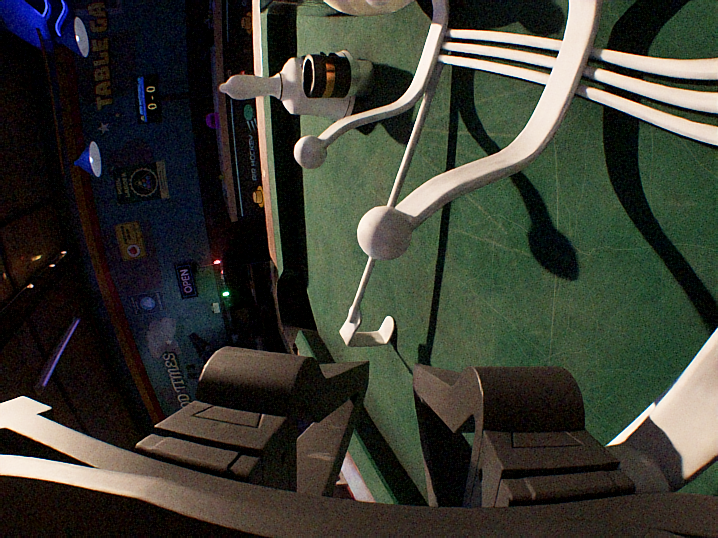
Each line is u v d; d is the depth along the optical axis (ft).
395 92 0.780
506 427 0.166
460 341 0.728
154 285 12.488
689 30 0.235
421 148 0.734
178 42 9.519
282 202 1.832
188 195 11.793
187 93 9.239
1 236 6.409
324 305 1.734
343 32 0.967
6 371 5.854
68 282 10.350
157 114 9.043
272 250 2.207
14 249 6.974
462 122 0.595
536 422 0.164
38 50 7.163
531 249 0.509
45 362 7.754
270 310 14.992
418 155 0.750
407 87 0.730
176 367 14.181
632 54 0.282
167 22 9.057
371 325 1.194
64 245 10.355
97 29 8.172
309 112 1.022
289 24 1.487
